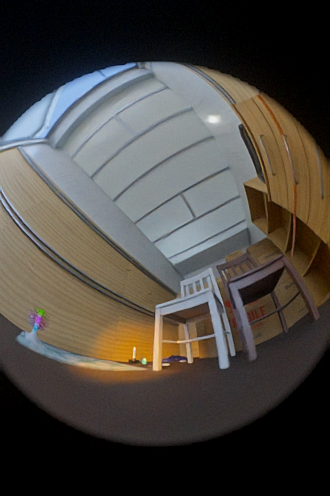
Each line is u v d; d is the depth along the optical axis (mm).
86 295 818
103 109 657
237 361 315
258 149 318
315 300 262
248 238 2322
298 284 281
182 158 1363
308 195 167
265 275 454
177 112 789
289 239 608
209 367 371
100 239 1244
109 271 1163
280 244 800
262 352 265
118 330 892
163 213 2031
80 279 825
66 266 768
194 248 2579
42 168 681
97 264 1066
